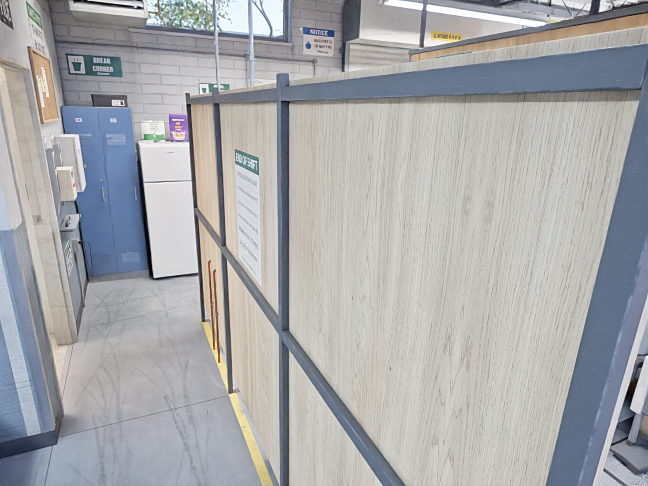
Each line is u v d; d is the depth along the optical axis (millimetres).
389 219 872
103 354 3236
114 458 2283
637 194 412
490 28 5644
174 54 4599
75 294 3628
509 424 633
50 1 4040
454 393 742
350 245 1044
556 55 474
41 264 3333
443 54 3964
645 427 2519
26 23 2892
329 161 1102
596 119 469
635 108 432
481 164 629
